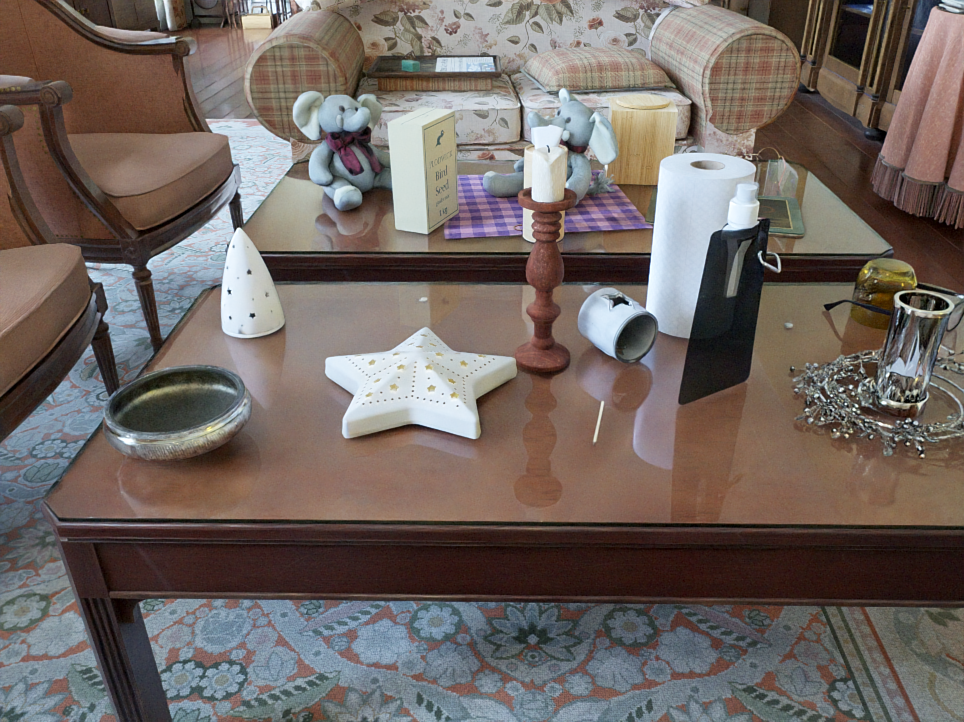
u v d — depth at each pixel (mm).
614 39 3048
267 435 972
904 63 3617
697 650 1233
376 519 838
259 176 3375
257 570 877
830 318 1229
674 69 2742
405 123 1452
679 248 1110
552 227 1011
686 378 992
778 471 903
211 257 2611
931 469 904
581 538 829
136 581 889
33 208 1616
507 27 3016
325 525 832
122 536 841
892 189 2957
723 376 1029
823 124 4083
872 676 1190
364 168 1708
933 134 2749
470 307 1272
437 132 1490
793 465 912
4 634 1272
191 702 1161
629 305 1087
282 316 1207
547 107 2549
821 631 1263
